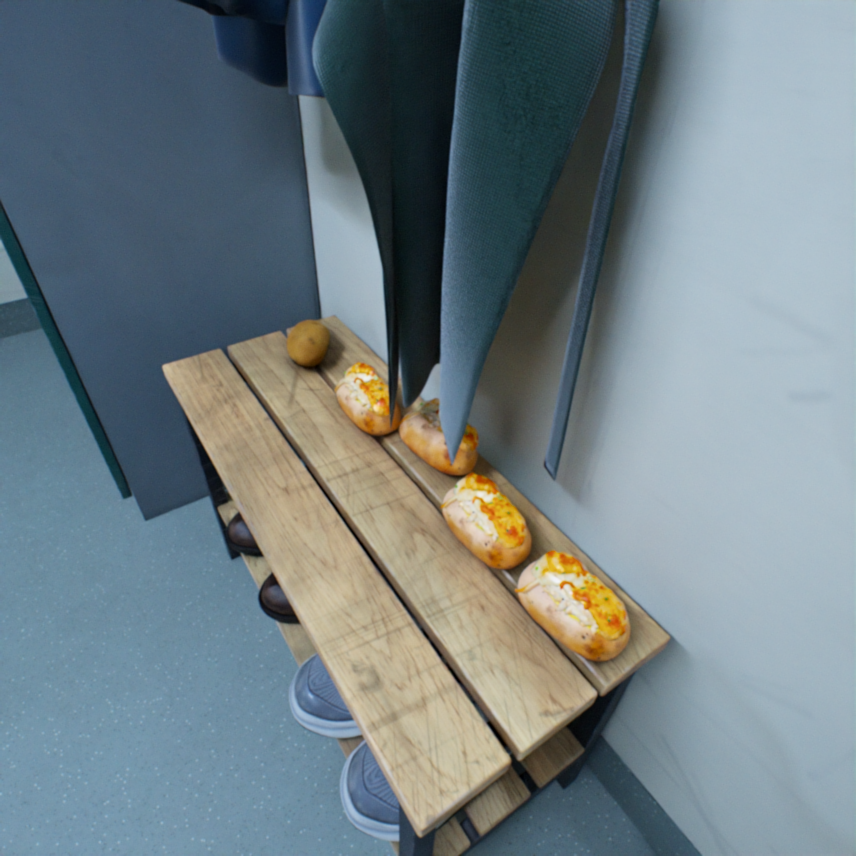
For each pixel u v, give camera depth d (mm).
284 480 680
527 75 349
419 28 381
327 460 707
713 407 462
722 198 398
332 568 589
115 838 772
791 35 332
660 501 547
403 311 516
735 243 401
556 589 516
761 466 445
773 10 335
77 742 860
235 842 772
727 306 423
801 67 334
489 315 439
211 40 781
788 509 438
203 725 882
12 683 923
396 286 501
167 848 765
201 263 943
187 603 1038
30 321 1678
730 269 411
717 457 476
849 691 449
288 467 696
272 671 948
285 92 869
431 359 613
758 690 527
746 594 500
